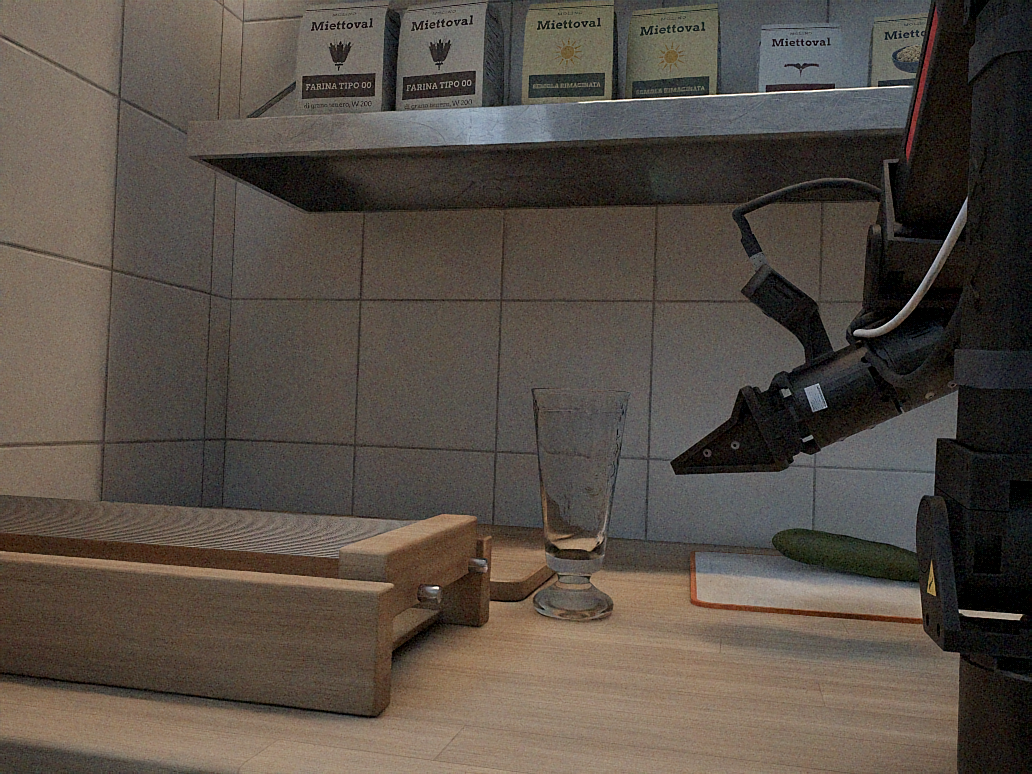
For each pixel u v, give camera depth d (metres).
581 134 0.878
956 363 0.393
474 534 0.620
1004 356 0.352
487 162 1.102
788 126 0.831
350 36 1.030
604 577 0.842
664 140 0.866
